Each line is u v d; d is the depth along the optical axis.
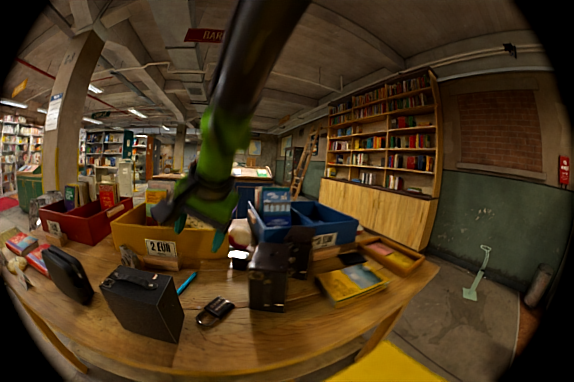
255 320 0.276
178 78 3.423
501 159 0.774
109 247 0.366
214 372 0.136
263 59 0.094
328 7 1.356
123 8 0.564
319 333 0.244
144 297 0.158
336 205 3.494
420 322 0.682
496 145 0.828
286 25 0.072
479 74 0.802
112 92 2.738
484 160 1.025
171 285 0.219
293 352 0.199
